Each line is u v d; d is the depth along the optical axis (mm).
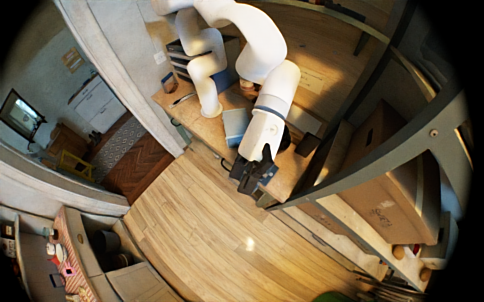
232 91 786
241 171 338
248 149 265
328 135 710
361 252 550
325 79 478
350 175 213
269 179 526
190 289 947
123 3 318
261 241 1143
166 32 653
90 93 1406
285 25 402
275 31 167
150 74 793
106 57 470
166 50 755
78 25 218
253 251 1106
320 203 399
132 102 803
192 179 1493
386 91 294
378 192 232
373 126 311
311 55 440
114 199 1188
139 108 879
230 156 602
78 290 264
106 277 521
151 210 1360
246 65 233
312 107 652
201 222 1277
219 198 1375
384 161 131
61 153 1020
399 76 207
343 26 247
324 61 418
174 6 177
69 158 1462
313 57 441
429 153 165
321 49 386
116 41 460
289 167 553
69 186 647
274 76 245
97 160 1771
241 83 763
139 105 864
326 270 887
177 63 723
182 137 1396
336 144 491
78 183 771
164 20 576
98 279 420
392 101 292
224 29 608
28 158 297
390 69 225
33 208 311
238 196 1368
